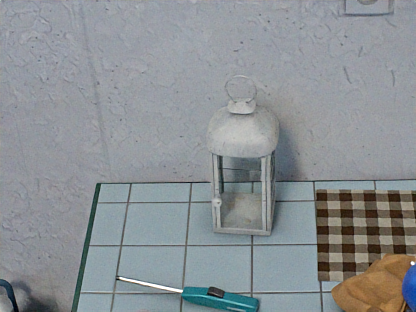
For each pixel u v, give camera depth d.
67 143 1.659
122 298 1.450
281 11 1.478
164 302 1.440
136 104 1.601
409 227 1.544
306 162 1.666
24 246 1.823
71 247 1.818
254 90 1.575
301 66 1.541
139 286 1.469
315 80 1.557
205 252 1.523
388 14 1.469
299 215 1.583
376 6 1.450
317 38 1.507
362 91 1.567
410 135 1.620
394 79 1.549
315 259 1.498
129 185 1.665
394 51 1.515
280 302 1.429
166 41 1.521
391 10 1.464
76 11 1.491
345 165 1.667
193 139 1.643
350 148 1.643
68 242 1.810
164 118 1.618
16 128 1.642
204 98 1.589
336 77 1.552
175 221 1.585
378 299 1.379
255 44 1.519
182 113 1.610
